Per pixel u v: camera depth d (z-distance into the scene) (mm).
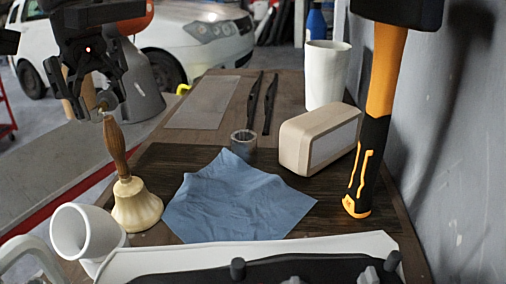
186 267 265
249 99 741
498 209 179
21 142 2430
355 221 363
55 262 187
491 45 191
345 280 199
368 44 608
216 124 639
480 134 216
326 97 635
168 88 2815
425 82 338
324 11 10086
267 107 691
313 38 830
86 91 2779
